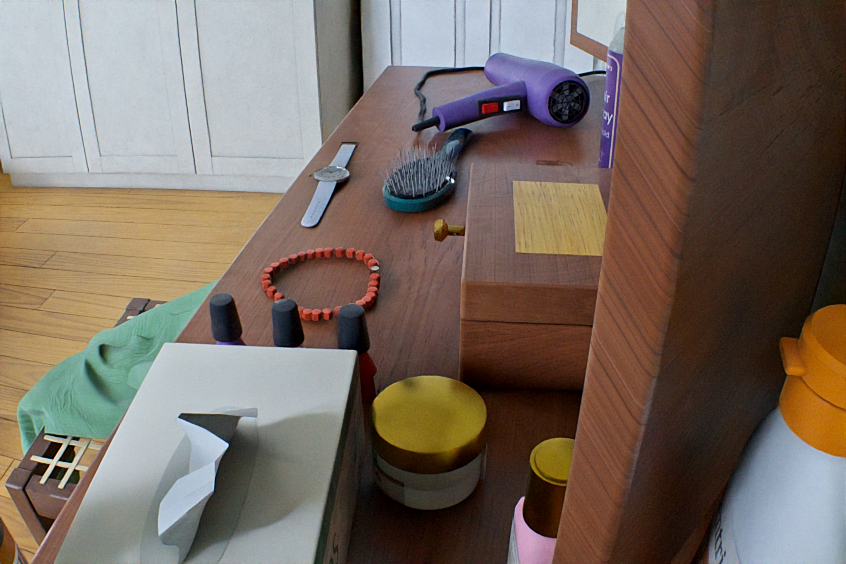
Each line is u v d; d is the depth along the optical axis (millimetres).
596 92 1099
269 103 2381
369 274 625
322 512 304
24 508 809
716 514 226
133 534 288
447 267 634
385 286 608
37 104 2513
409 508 402
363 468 429
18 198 2662
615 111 668
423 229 696
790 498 171
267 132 2439
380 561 369
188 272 2114
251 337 547
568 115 924
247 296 597
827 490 164
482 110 922
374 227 701
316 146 2430
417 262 642
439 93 1086
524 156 858
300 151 2458
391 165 836
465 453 377
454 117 912
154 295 2004
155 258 2195
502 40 2551
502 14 2499
